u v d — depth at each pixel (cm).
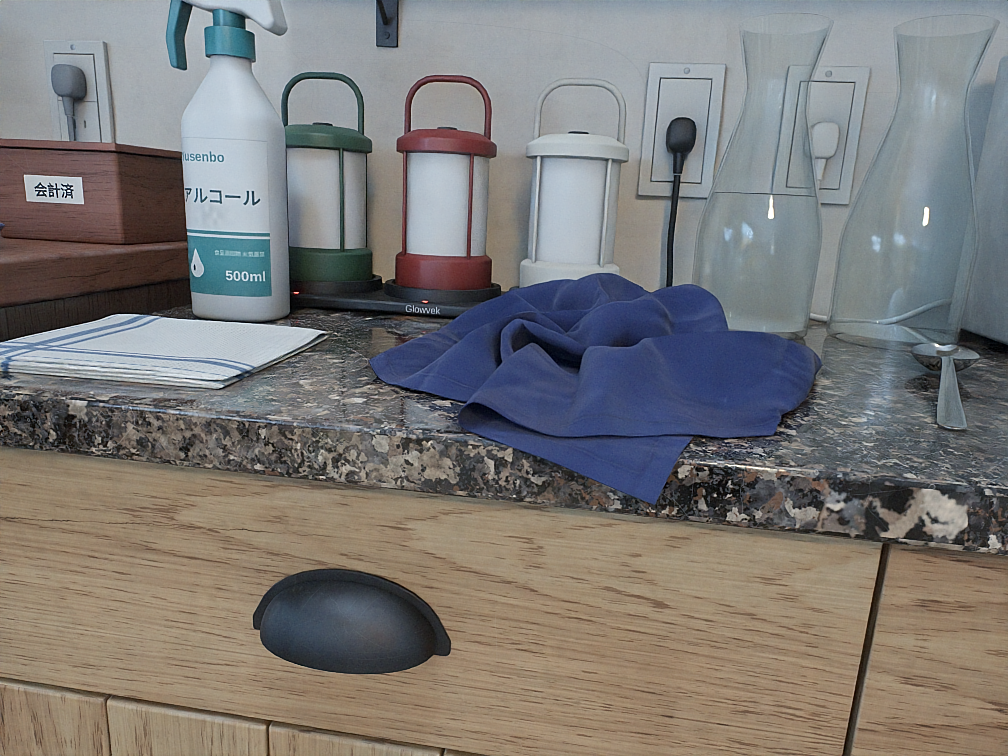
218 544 35.8
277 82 72.7
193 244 52.3
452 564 34.0
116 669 38.8
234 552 35.8
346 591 34.3
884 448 31.1
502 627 34.4
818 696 32.6
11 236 56.8
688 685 33.5
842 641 31.8
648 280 71.5
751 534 31.3
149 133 76.1
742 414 34.1
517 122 69.9
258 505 34.9
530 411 31.6
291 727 38.1
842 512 28.5
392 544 34.3
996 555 29.9
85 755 40.6
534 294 51.2
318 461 31.6
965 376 46.9
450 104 70.5
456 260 61.0
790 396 35.8
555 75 68.4
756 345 37.7
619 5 66.1
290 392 35.3
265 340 44.4
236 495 35.0
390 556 34.4
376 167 73.2
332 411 32.5
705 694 33.5
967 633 30.8
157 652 38.1
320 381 37.7
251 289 52.5
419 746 37.2
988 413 37.8
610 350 34.5
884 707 32.2
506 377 33.2
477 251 62.7
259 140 50.4
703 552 31.9
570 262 59.5
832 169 65.6
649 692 34.0
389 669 33.2
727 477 28.9
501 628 34.4
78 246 52.8
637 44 66.6
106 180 54.4
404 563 34.4
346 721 37.2
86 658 38.9
